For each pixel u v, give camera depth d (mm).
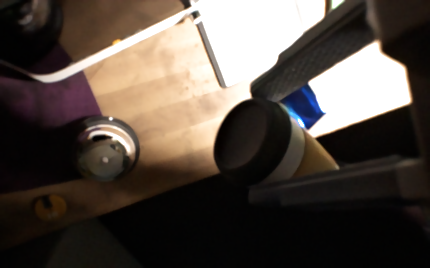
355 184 100
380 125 1612
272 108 165
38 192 371
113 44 311
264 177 161
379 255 1848
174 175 416
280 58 161
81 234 1098
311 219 1631
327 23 130
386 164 91
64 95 352
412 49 64
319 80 444
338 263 1767
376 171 93
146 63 371
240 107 190
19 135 343
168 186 417
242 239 1536
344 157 1594
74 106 358
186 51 381
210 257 1509
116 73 364
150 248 1405
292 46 153
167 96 388
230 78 401
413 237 1894
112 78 365
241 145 175
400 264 1920
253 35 396
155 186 412
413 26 61
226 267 1550
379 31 68
